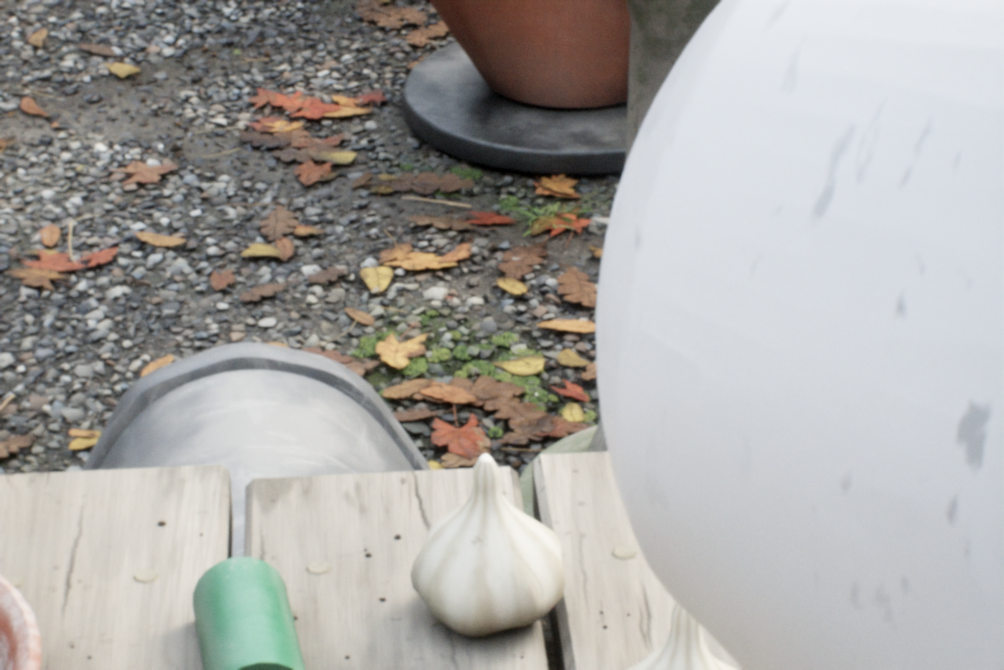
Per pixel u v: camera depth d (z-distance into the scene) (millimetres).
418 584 850
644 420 293
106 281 2928
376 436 1713
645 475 297
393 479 937
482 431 2615
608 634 849
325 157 3208
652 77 2205
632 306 291
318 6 3681
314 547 898
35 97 3405
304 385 1705
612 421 299
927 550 267
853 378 269
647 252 289
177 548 899
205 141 3270
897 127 271
